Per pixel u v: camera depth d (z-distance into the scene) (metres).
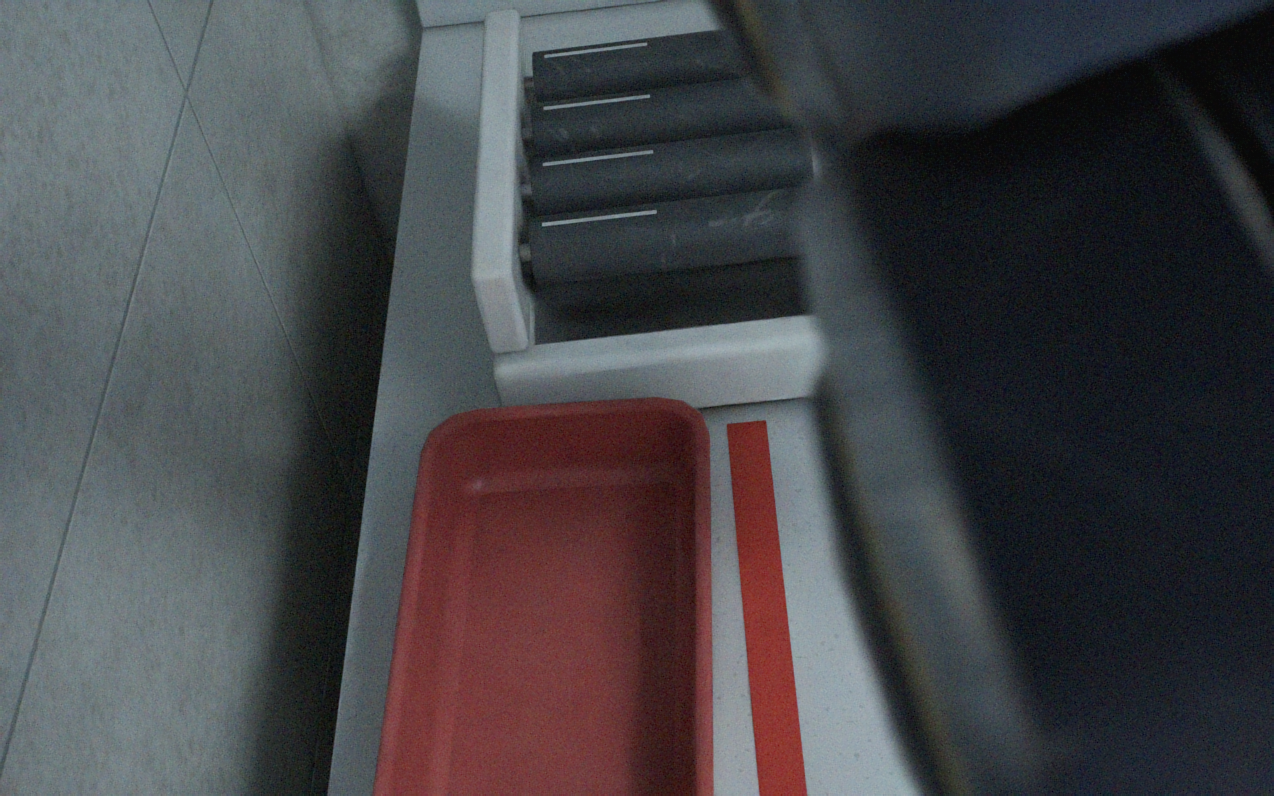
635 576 0.686
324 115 0.996
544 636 0.671
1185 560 0.055
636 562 0.690
